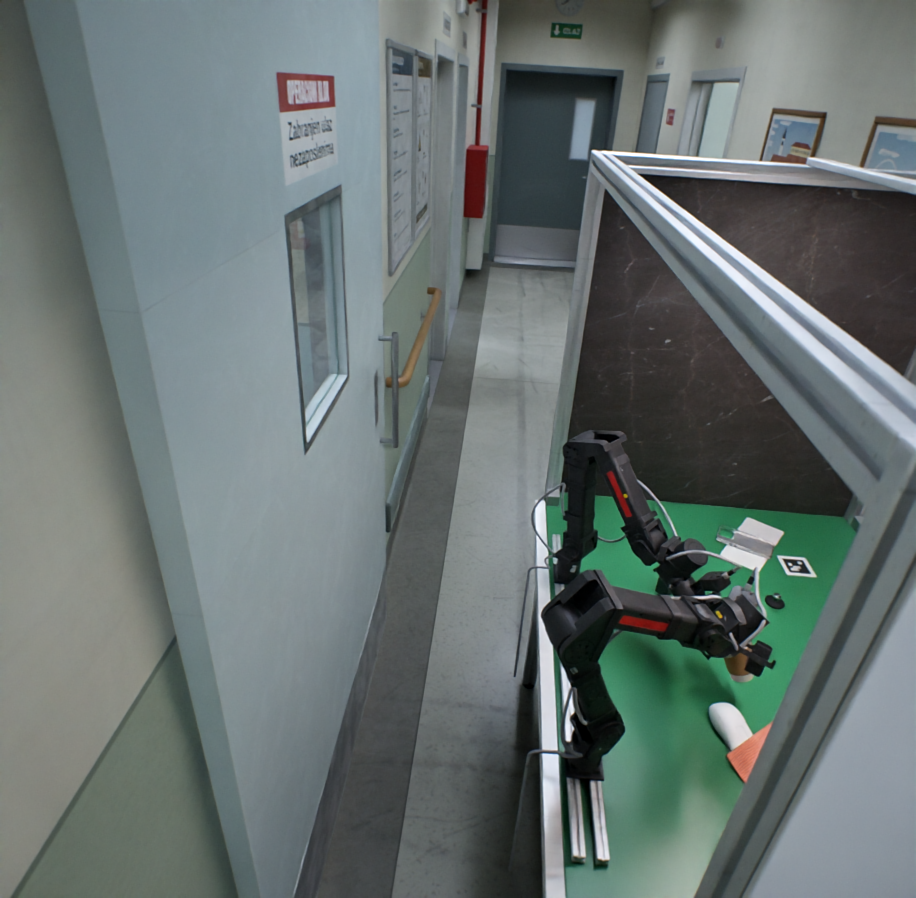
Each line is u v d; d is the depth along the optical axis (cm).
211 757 99.4
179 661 91.9
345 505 164.9
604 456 136.4
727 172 146.9
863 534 29.0
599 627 91.8
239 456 92.1
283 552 116.2
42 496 60.8
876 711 28.9
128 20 58.1
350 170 142.4
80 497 66.5
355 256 153.8
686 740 123.2
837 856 34.5
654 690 133.2
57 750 66.1
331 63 121.7
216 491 85.2
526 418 423.9
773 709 130.6
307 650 138.8
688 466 189.0
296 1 100.4
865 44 250.2
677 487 192.8
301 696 137.0
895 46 230.0
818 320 41.0
